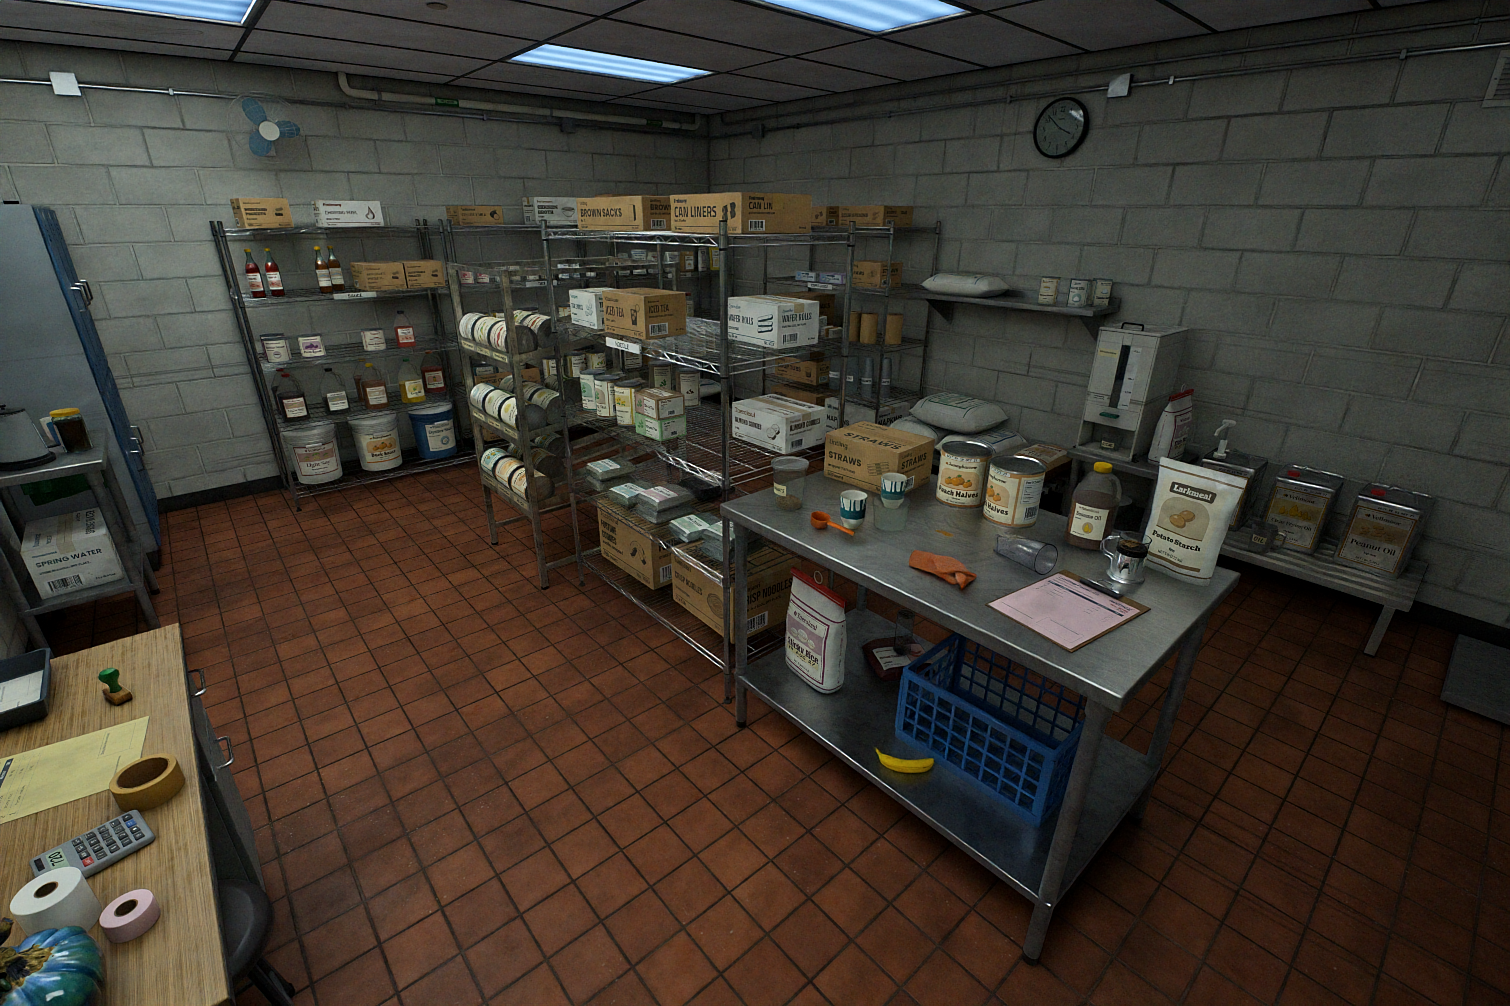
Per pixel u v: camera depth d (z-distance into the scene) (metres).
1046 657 1.396
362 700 2.604
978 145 4.172
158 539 3.513
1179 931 1.761
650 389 2.675
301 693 2.638
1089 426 3.762
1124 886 1.884
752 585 2.622
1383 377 3.020
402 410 5.009
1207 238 3.397
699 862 1.957
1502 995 1.593
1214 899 1.844
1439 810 2.117
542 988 1.627
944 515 2.066
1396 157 2.804
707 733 2.453
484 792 2.191
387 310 4.740
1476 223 2.677
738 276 6.173
